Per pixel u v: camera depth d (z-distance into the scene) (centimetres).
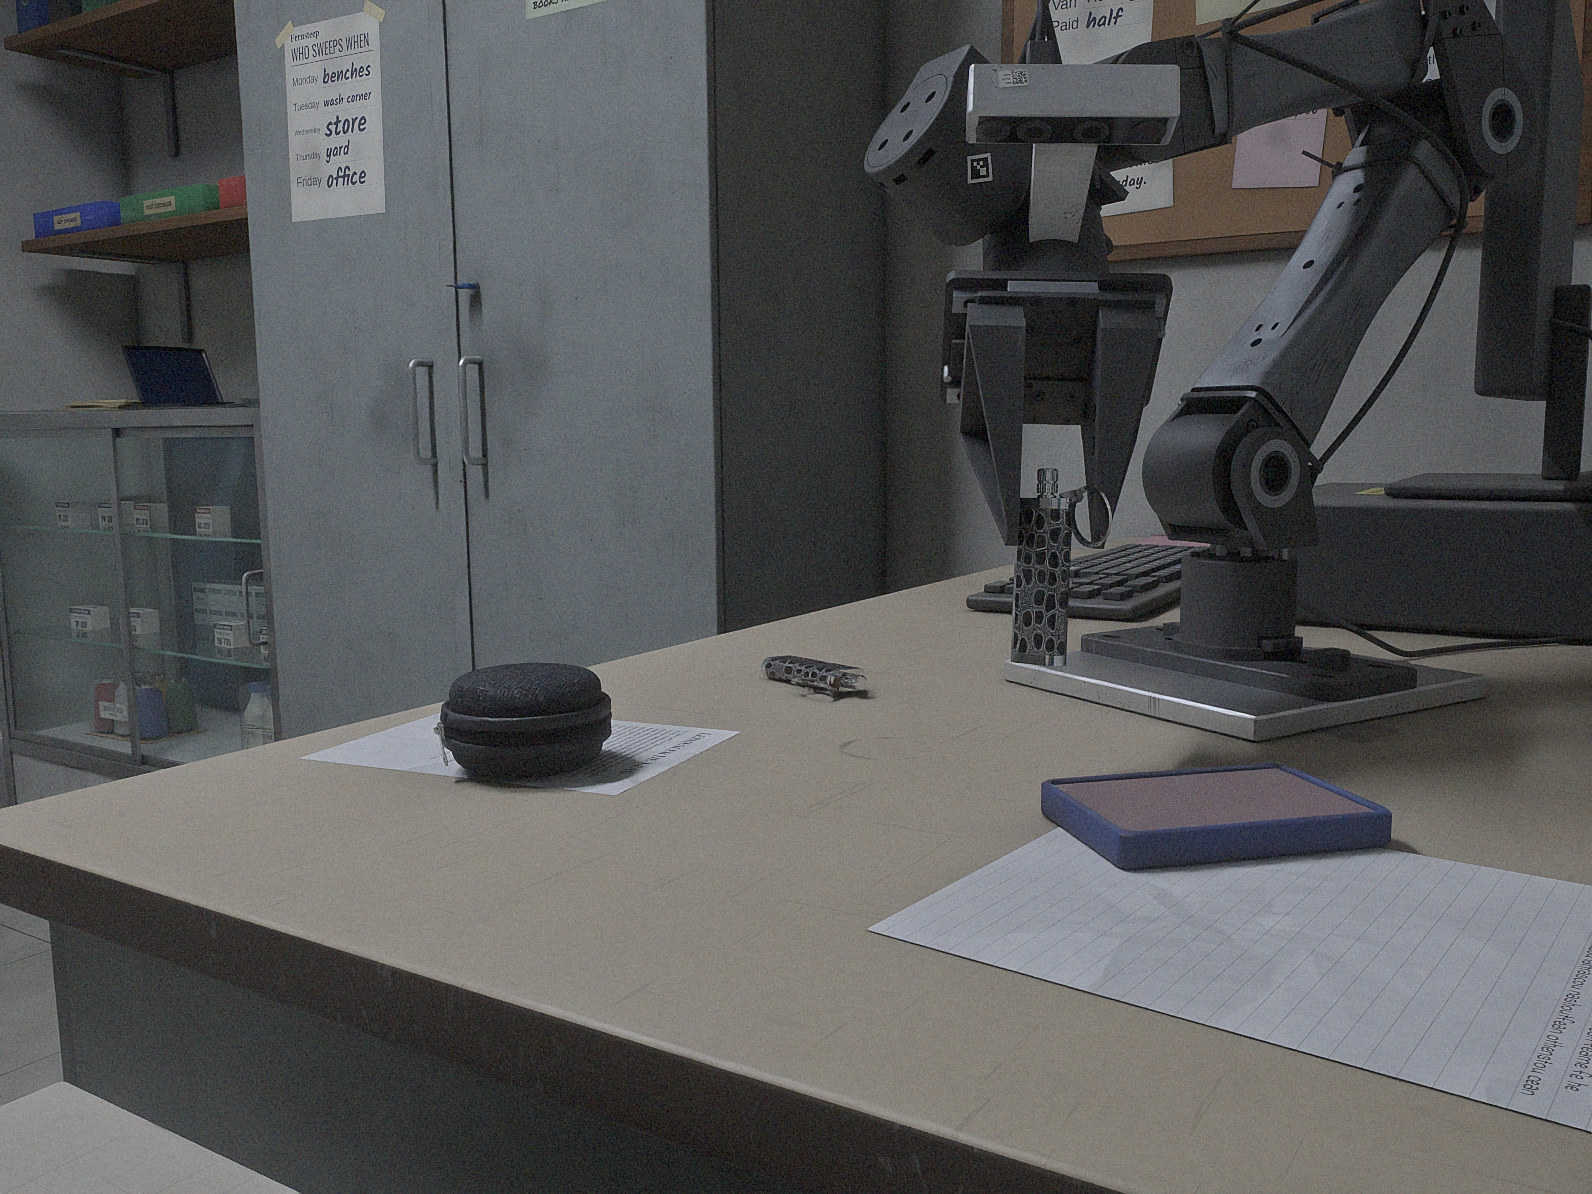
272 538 213.5
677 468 167.5
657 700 76.5
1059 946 39.9
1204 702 67.9
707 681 81.9
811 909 43.4
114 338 297.7
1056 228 62.3
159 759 246.7
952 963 38.9
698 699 76.6
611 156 167.1
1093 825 48.3
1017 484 57.1
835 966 38.8
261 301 207.7
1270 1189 27.3
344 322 197.9
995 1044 33.8
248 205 206.6
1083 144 58.9
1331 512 98.3
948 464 196.5
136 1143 35.2
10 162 276.4
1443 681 72.5
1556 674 80.9
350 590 204.6
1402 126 78.8
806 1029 34.8
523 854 49.3
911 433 199.2
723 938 41.0
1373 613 97.6
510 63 174.3
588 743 59.6
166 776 60.9
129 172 297.1
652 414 168.6
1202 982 37.2
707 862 48.1
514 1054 37.1
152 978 50.5
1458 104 74.8
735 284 165.5
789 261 175.5
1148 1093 31.3
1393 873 45.9
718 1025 35.1
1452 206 76.7
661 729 69.1
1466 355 157.9
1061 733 67.3
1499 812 53.0
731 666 86.9
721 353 164.0
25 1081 184.7
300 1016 45.7
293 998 42.4
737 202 164.7
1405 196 75.3
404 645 199.4
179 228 242.9
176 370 253.3
